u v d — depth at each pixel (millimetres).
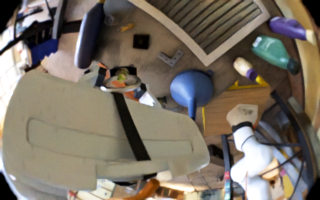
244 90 463
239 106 518
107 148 57
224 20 199
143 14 247
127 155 63
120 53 341
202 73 320
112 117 71
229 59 279
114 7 234
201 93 317
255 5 128
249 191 226
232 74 305
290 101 836
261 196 163
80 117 54
